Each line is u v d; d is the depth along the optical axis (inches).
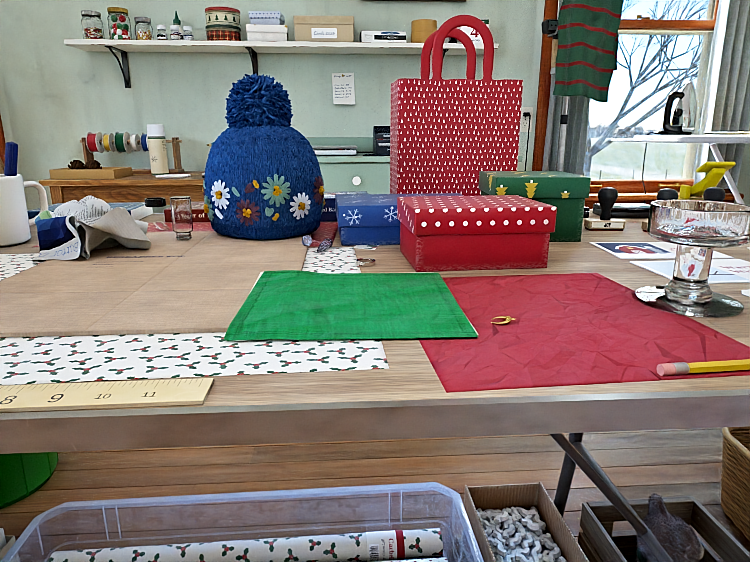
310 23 84.96
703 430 64.38
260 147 27.36
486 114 34.34
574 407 11.76
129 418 11.13
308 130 95.88
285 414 11.34
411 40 88.71
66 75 90.89
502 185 28.07
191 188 80.03
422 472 56.40
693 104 86.03
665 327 16.20
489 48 33.29
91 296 18.80
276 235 28.46
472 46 36.93
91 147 89.10
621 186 103.83
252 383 12.59
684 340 15.19
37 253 26.22
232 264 23.39
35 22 88.47
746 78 95.49
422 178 35.01
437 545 41.78
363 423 11.52
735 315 17.30
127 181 77.98
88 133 89.23
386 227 27.99
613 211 37.00
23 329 15.63
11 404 11.38
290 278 20.76
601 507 41.50
